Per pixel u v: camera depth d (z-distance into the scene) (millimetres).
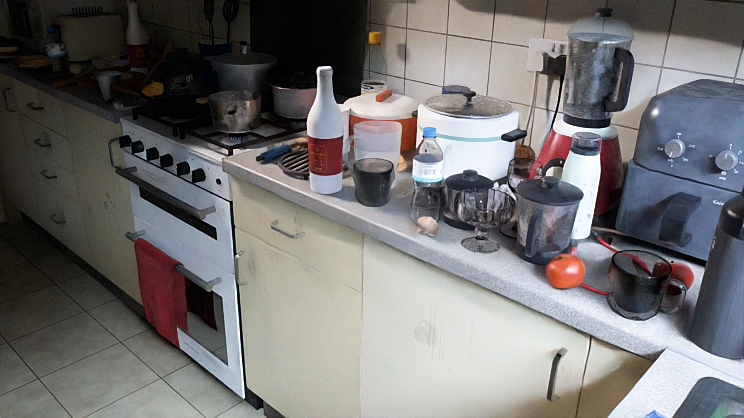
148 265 2035
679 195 1113
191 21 2650
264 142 1858
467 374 1274
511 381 1197
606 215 1368
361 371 1527
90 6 2844
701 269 1156
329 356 1598
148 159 1911
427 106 1506
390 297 1371
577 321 1034
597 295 1065
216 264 1860
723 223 869
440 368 1324
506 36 1651
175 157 1862
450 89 1702
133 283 2366
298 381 1738
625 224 1215
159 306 2056
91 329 2480
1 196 3275
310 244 1520
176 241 2001
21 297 2679
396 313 1372
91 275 2844
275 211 1583
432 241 1237
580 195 1122
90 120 2217
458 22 1741
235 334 1901
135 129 1992
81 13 2769
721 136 1055
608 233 1286
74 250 2725
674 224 1079
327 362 1612
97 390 2158
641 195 1177
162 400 2119
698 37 1338
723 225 869
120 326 2502
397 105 1697
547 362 1125
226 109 1762
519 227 1168
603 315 1010
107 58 2700
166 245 2059
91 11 2853
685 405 815
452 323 1262
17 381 2191
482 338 1217
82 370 2252
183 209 1776
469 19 1714
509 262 1165
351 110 1695
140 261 2071
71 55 2659
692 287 1096
